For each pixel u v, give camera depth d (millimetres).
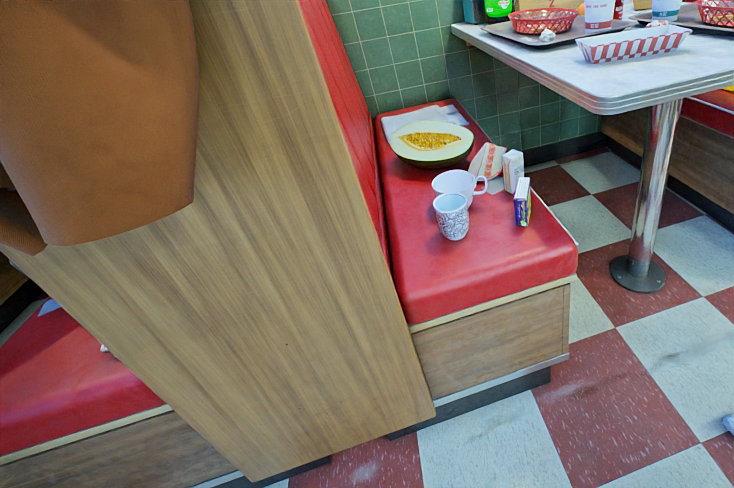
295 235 490
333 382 654
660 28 736
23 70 219
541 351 830
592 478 751
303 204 471
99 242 425
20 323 1376
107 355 617
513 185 852
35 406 557
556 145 1861
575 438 816
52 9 229
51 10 228
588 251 1305
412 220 834
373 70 1447
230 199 442
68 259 425
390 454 837
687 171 1380
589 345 1000
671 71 608
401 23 1391
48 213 245
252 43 370
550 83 699
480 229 774
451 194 759
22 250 273
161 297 481
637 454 776
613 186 1628
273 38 373
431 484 778
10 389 585
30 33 219
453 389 809
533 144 1822
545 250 699
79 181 251
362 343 626
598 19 872
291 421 676
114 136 263
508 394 902
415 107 1517
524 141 1799
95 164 256
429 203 885
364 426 746
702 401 846
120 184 272
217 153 412
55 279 432
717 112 1161
